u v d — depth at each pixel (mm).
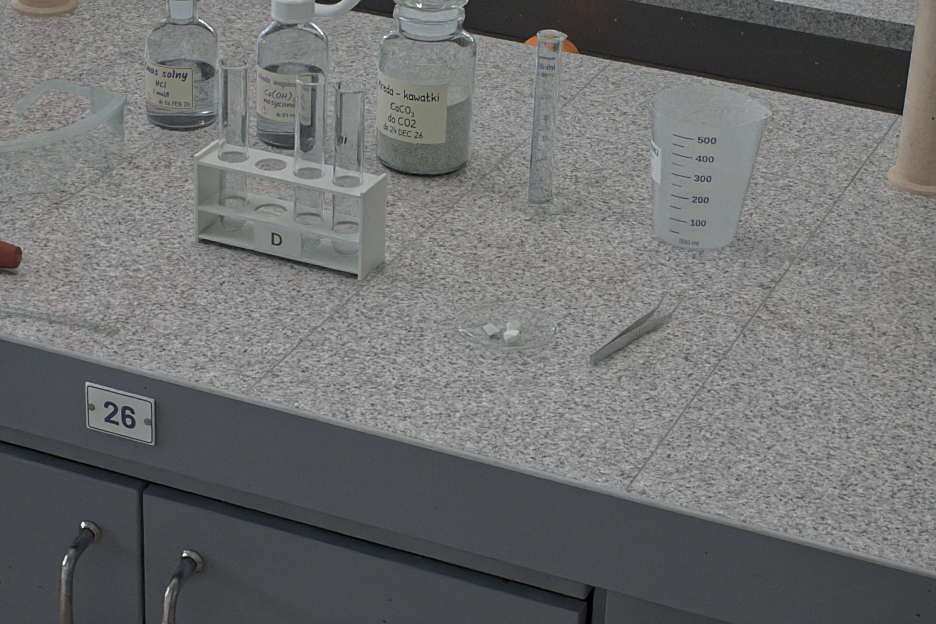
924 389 1777
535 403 1730
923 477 1658
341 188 1880
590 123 2230
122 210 2003
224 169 1910
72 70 2292
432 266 1931
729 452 1678
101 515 1856
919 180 2113
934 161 2103
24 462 1867
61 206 2004
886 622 1576
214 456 1752
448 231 1995
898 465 1672
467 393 1739
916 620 1566
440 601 1754
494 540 1680
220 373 1749
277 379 1745
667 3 2630
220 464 1753
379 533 1751
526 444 1675
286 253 1919
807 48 2585
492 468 1655
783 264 1966
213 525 1814
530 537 1666
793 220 2048
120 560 1868
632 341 1826
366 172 2100
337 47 2383
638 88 2318
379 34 2423
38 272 1888
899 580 1559
